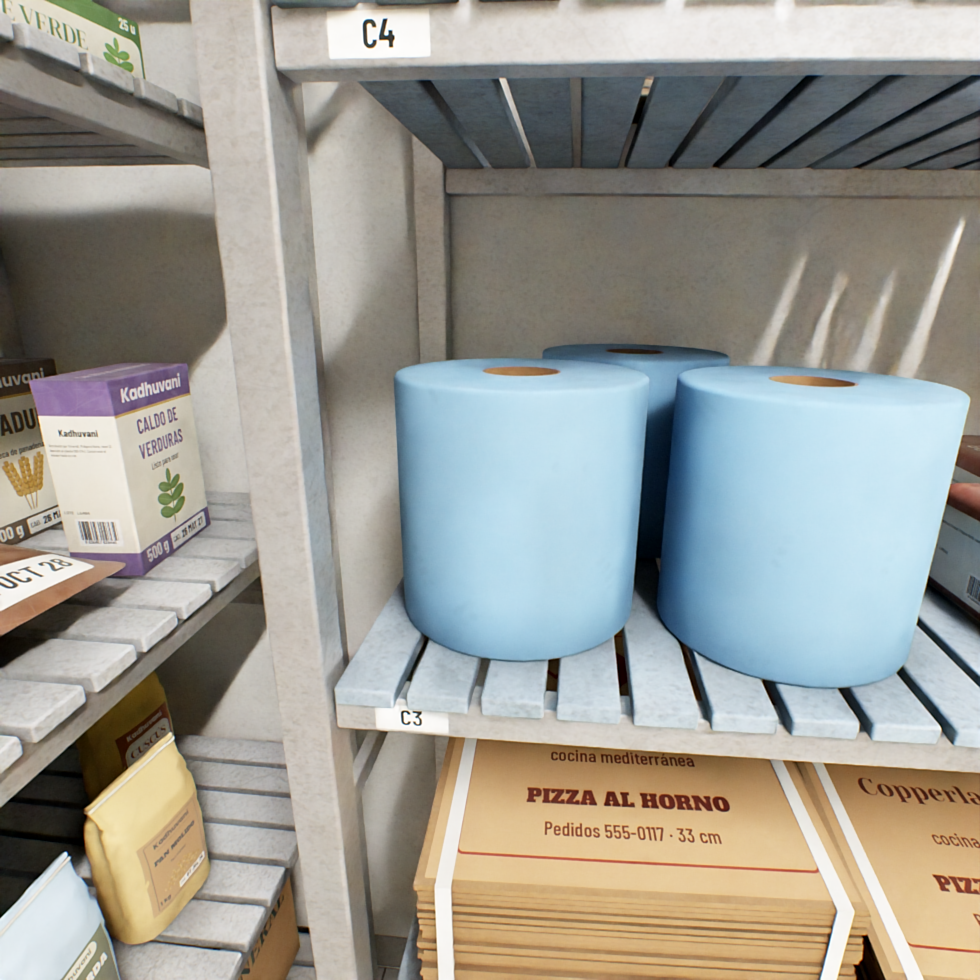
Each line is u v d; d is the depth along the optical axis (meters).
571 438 0.384
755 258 0.703
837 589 0.378
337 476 0.834
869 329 0.715
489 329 0.756
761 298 0.716
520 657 0.426
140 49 0.502
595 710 0.384
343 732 0.434
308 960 0.980
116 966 0.535
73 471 0.514
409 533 0.446
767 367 0.508
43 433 0.505
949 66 0.278
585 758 0.594
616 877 0.472
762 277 0.709
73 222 0.762
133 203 0.748
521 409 0.372
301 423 0.348
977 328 0.704
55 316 0.802
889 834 0.604
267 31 0.291
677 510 0.444
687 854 0.492
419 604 0.453
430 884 0.464
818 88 0.390
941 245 0.681
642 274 0.720
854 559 0.371
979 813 0.629
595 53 0.283
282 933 0.932
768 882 0.468
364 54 0.291
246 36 0.286
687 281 0.718
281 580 0.374
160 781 0.619
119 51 0.483
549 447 0.381
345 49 0.291
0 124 0.494
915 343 0.715
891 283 0.698
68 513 0.526
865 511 0.362
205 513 0.654
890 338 0.716
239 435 0.829
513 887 0.463
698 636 0.435
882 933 0.508
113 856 0.573
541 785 0.561
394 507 0.840
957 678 0.414
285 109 0.312
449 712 0.395
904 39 0.270
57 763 0.847
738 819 0.525
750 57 0.278
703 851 0.495
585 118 0.469
